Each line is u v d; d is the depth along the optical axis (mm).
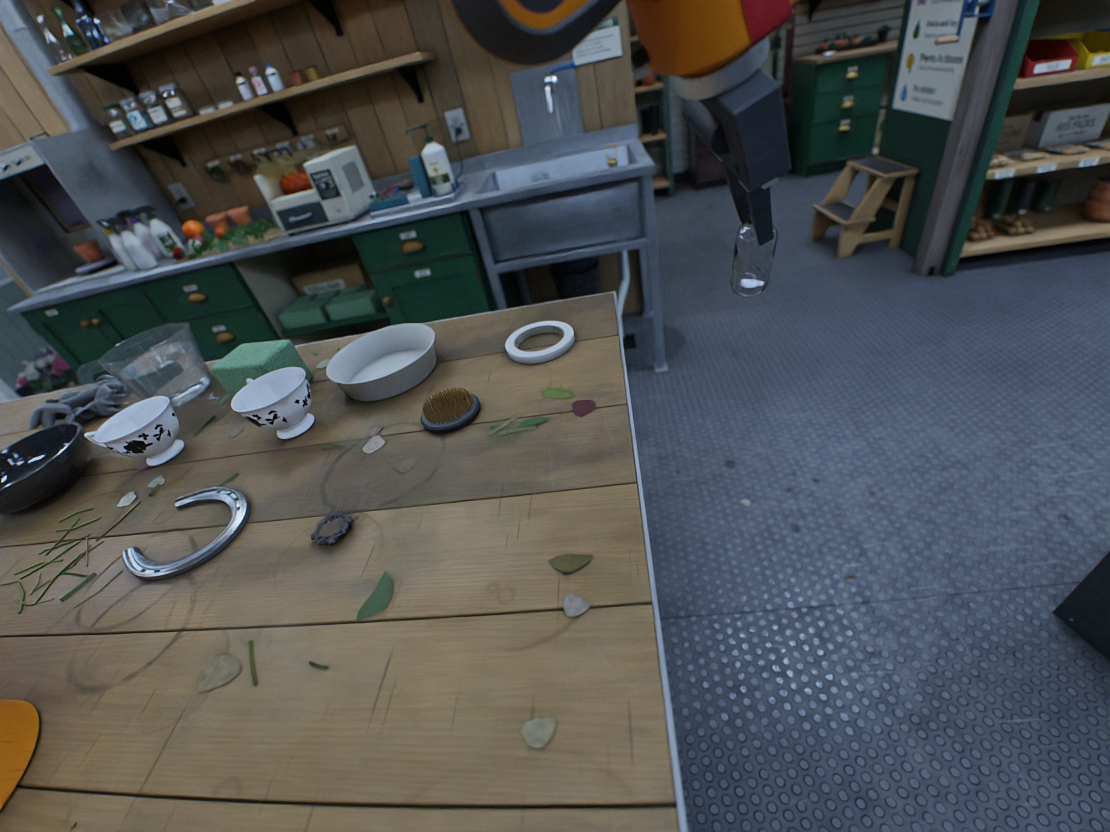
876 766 933
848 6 3671
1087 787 836
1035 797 843
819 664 1103
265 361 676
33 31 1743
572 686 324
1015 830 815
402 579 422
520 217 1783
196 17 1608
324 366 793
